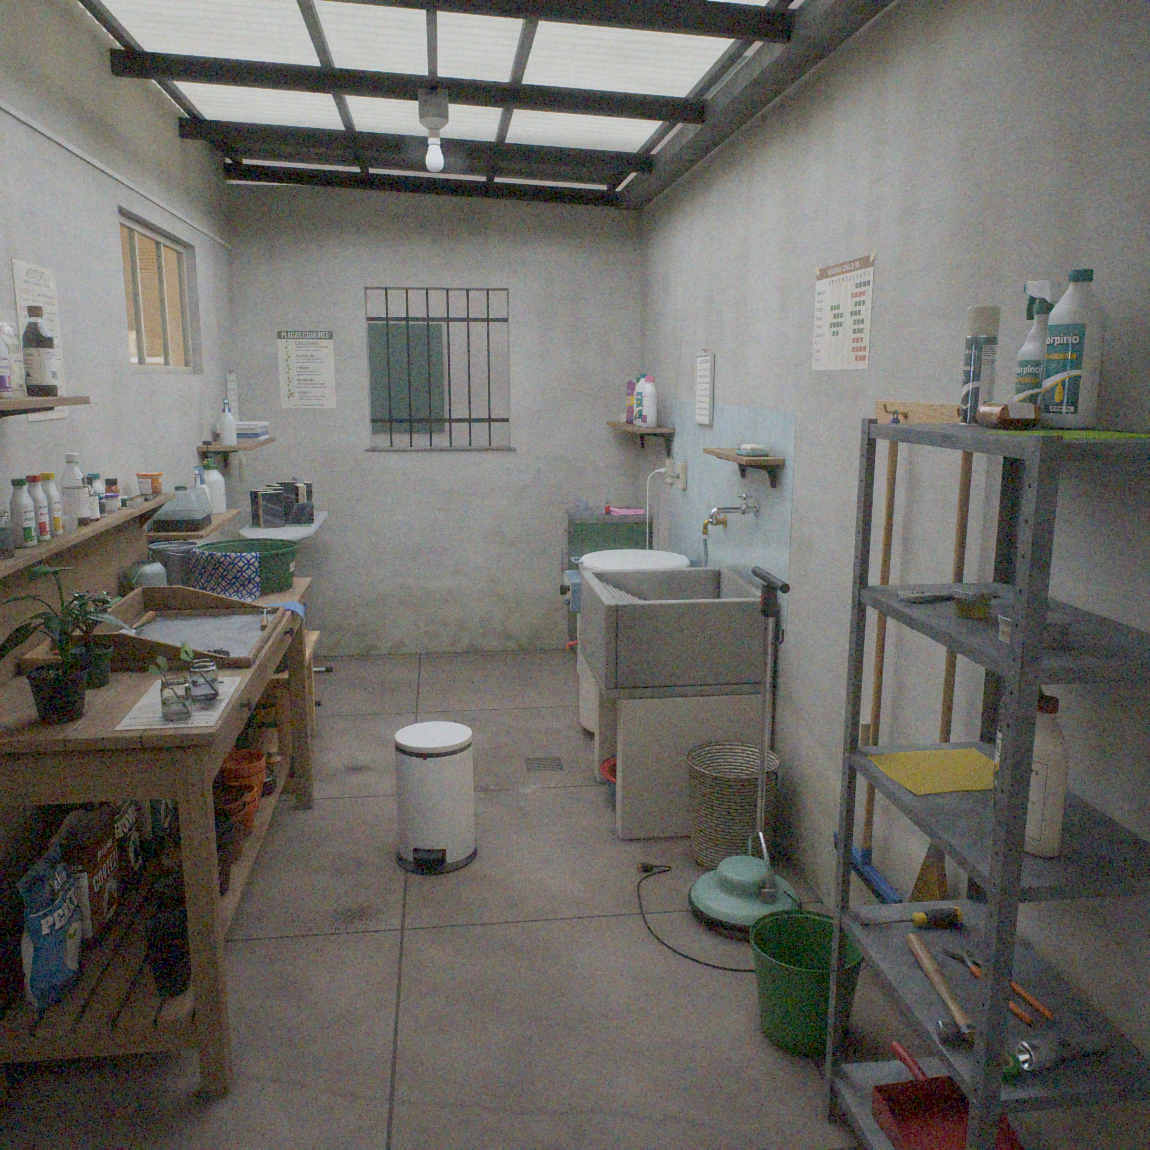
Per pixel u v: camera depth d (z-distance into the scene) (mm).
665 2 2789
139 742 2098
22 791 2123
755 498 3745
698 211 4461
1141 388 1676
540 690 5300
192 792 2163
